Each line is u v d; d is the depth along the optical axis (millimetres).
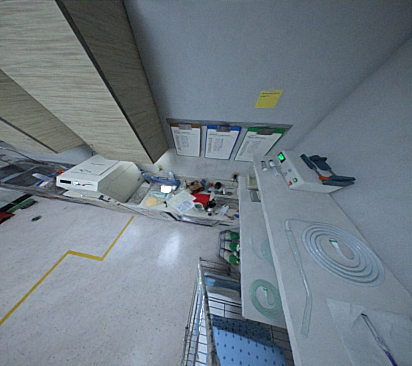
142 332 1021
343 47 351
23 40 286
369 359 174
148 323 1059
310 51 368
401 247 255
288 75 425
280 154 547
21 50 306
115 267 1368
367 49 347
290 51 374
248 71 433
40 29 264
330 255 277
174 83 507
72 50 288
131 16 364
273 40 361
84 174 833
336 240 302
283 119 568
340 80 415
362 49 348
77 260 1418
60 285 1248
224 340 342
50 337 999
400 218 265
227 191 1204
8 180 1342
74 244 1553
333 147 459
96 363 910
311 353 178
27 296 1184
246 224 574
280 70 417
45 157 1440
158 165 1159
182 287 1241
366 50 349
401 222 263
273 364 313
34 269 1350
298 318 204
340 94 449
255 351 328
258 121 597
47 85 379
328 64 386
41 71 344
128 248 1520
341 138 437
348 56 364
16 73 361
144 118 546
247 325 407
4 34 282
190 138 761
